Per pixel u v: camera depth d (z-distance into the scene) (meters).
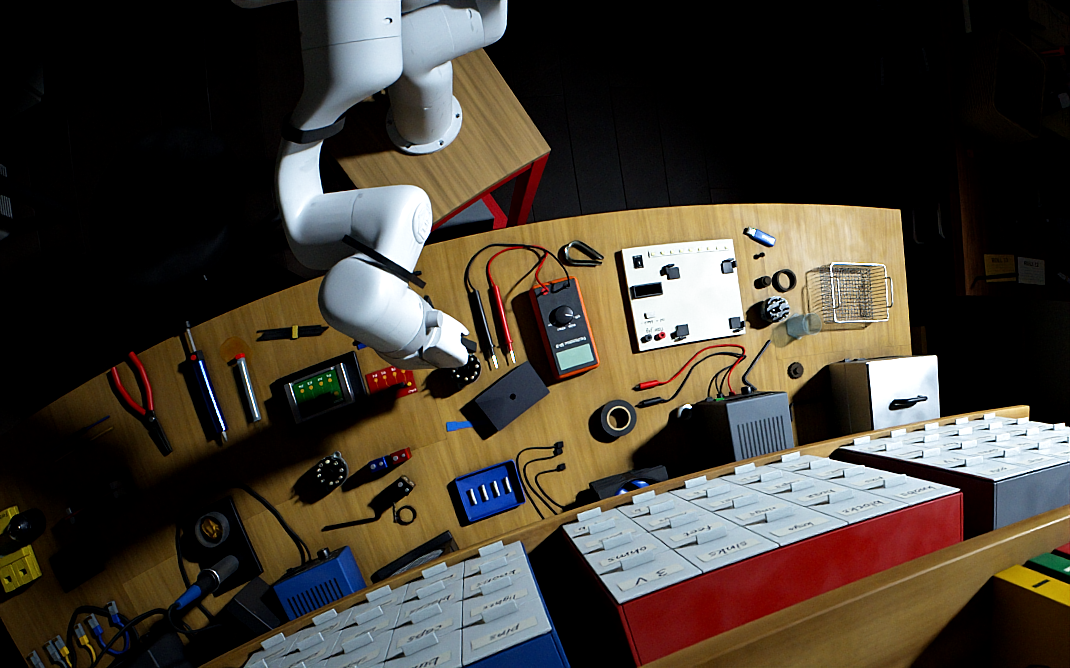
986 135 1.035
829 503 0.505
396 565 0.724
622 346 0.801
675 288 0.792
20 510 0.299
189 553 0.514
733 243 0.815
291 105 0.632
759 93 1.291
